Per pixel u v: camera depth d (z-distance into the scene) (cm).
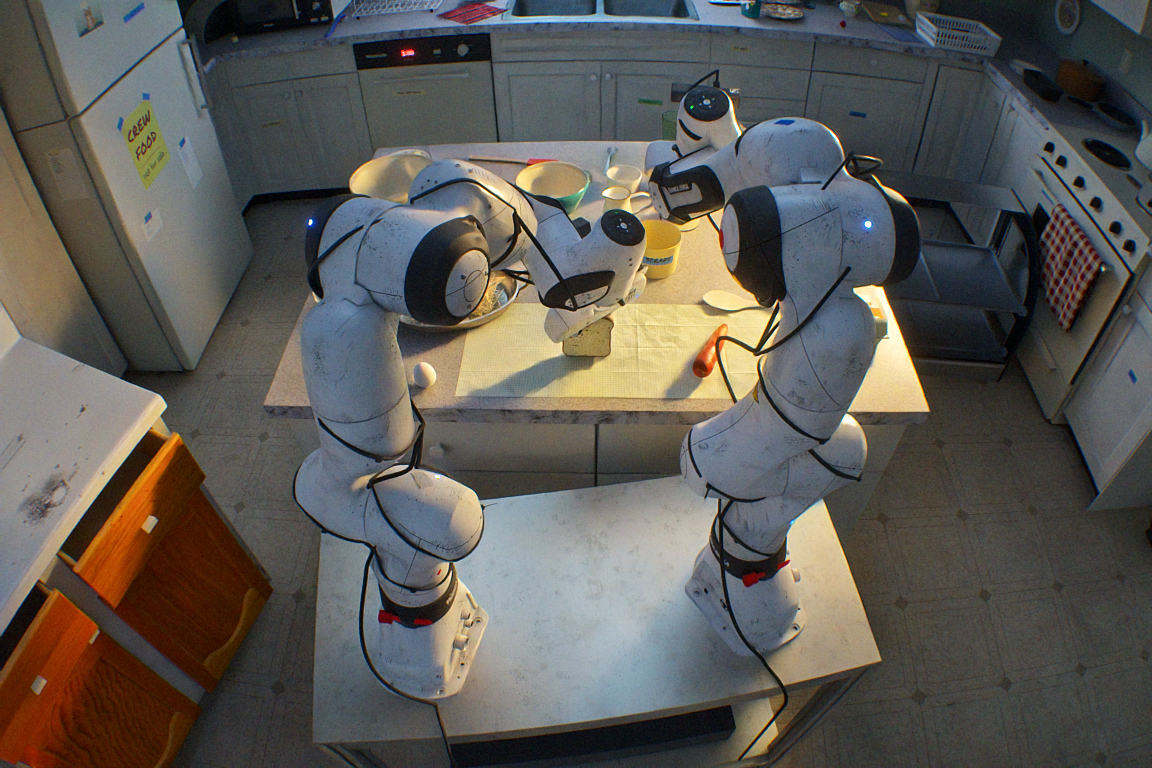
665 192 101.5
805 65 280.5
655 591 115.2
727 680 103.9
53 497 117.2
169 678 154.2
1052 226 214.4
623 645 108.9
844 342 66.1
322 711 101.3
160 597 146.8
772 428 79.1
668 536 122.3
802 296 68.2
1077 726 158.5
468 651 107.9
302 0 278.6
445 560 84.1
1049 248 218.0
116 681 134.0
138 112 209.7
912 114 291.7
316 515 86.5
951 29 274.7
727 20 271.8
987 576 196.8
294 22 286.6
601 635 110.2
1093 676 168.1
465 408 130.6
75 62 170.6
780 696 178.0
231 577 173.3
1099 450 203.8
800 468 87.0
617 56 284.6
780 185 72.7
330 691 103.7
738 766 153.4
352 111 306.4
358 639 110.1
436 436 140.2
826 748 166.5
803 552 118.7
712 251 160.3
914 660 181.0
